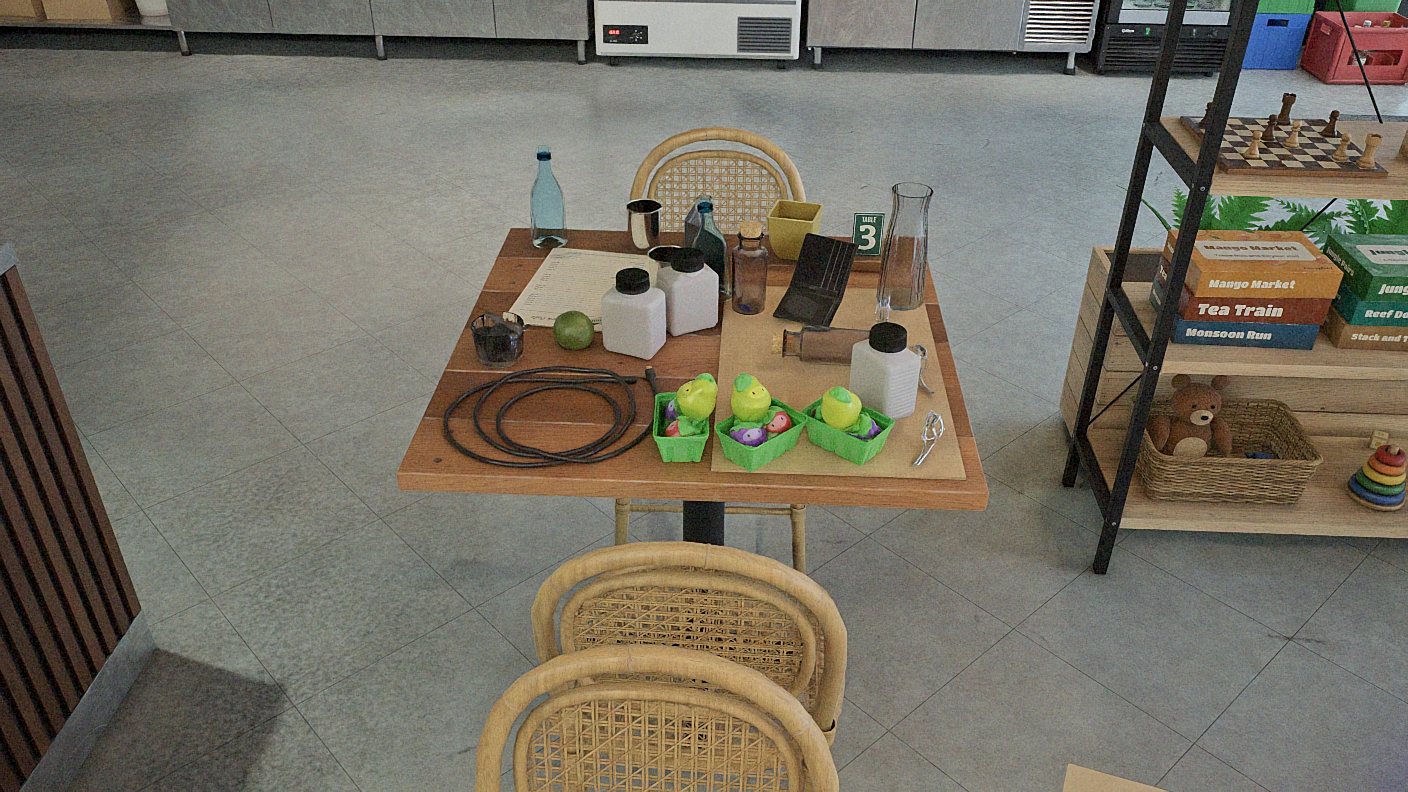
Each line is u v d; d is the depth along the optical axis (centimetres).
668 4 534.5
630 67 556.9
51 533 191.4
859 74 550.4
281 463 279.8
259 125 483.1
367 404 302.3
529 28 545.3
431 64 558.4
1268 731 211.7
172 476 275.0
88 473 201.6
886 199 421.5
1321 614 238.0
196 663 223.8
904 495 150.7
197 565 248.0
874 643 229.9
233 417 296.6
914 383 160.1
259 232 392.7
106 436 288.9
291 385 309.9
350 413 298.6
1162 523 239.4
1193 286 216.9
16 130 475.6
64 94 515.4
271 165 444.9
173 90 521.4
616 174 440.0
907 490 150.3
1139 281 259.5
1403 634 233.3
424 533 257.8
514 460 155.1
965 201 420.6
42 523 188.8
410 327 337.5
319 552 252.0
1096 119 498.3
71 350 324.7
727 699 111.2
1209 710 215.8
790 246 204.9
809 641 129.9
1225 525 238.9
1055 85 538.4
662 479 151.7
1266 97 525.9
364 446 286.1
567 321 176.5
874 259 203.5
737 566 121.9
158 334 332.8
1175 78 549.2
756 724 111.4
